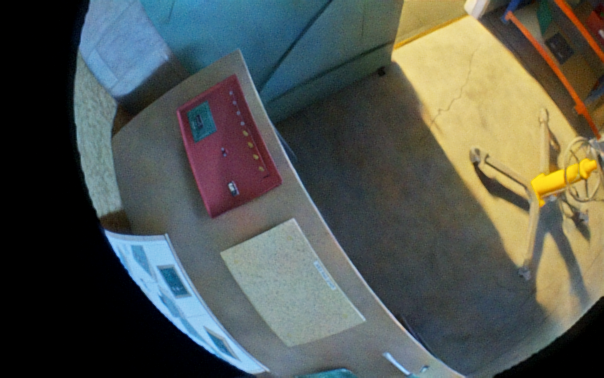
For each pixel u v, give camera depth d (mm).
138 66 647
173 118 575
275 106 1331
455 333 1033
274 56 1054
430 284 1195
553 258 1236
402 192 1420
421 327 1063
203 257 438
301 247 474
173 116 577
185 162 532
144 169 500
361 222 1335
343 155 1485
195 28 676
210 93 612
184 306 303
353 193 1399
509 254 1271
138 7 498
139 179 484
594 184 1469
